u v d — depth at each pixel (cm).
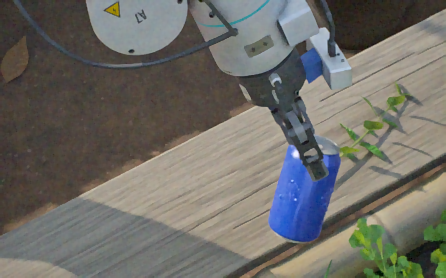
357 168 150.9
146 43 114.9
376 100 156.5
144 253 143.9
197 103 247.5
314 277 143.4
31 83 249.1
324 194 133.4
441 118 155.2
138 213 146.8
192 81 250.4
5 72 249.8
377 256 128.8
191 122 245.0
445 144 153.2
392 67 159.3
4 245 144.0
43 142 241.6
